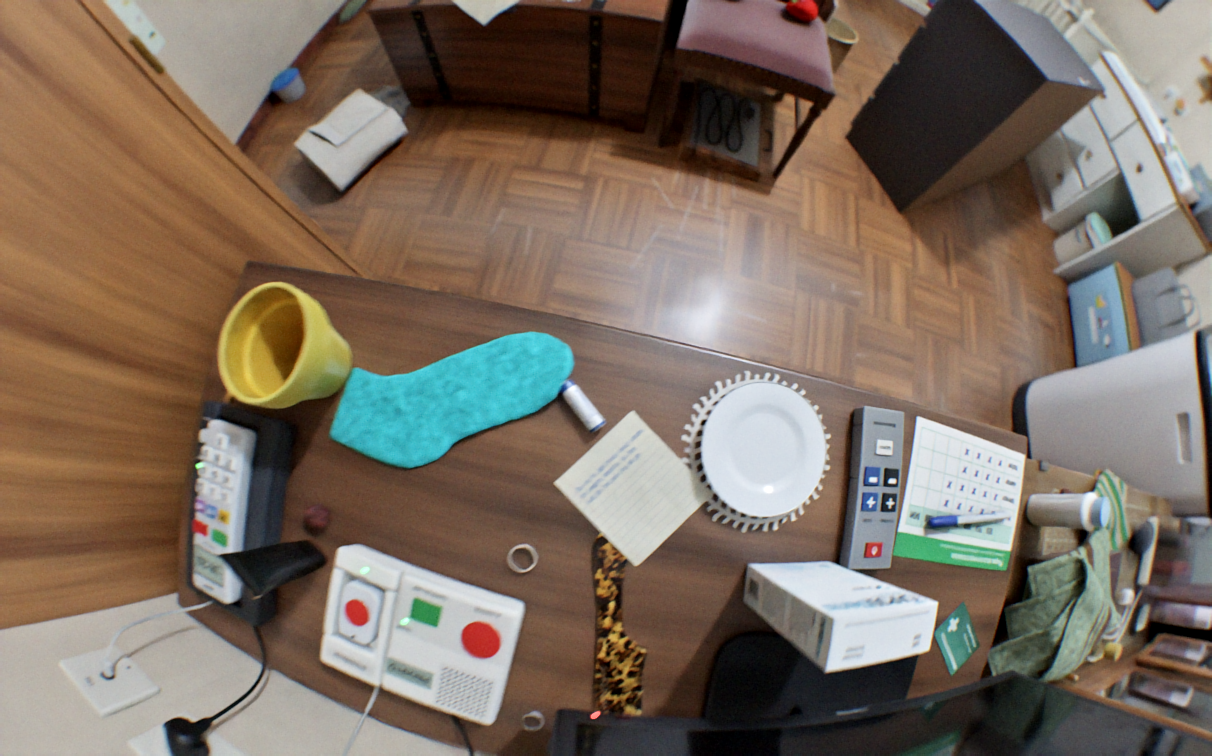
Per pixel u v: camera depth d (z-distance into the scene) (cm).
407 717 31.4
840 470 36.9
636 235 125.3
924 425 37.8
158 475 33.1
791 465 35.8
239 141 125.0
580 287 121.7
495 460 36.3
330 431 36.1
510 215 125.4
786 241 127.0
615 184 128.5
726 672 32.2
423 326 38.2
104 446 24.8
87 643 15.8
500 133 131.4
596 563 34.5
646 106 119.1
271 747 21.3
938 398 119.5
